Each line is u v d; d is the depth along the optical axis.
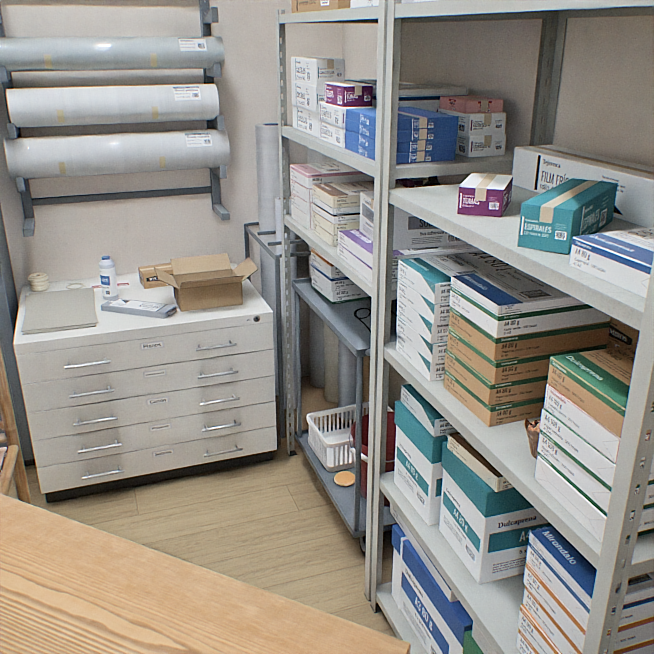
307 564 2.620
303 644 1.046
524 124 2.089
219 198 3.386
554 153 1.809
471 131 2.038
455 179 2.512
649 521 1.262
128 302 2.969
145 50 2.901
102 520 2.859
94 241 3.304
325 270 2.699
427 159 1.984
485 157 2.060
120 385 2.835
